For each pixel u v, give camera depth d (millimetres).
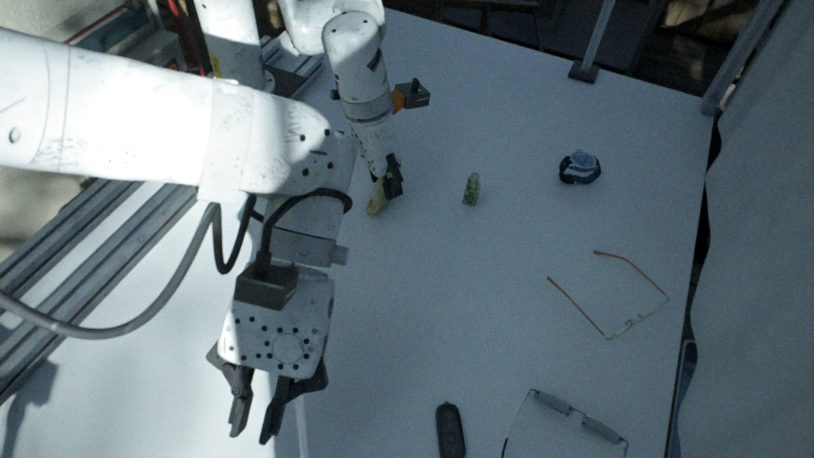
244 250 878
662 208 974
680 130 1112
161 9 2015
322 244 511
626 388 757
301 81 1088
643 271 885
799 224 618
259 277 447
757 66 1010
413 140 1060
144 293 820
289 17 732
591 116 1129
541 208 962
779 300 593
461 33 1306
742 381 604
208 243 883
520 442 704
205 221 375
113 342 768
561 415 729
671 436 1378
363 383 746
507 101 1149
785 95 812
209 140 358
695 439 676
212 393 728
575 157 971
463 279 860
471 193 940
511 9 1792
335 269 862
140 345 767
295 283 475
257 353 514
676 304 847
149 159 354
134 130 346
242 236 490
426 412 724
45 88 314
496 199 971
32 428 690
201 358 759
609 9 1088
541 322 817
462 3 1789
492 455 693
